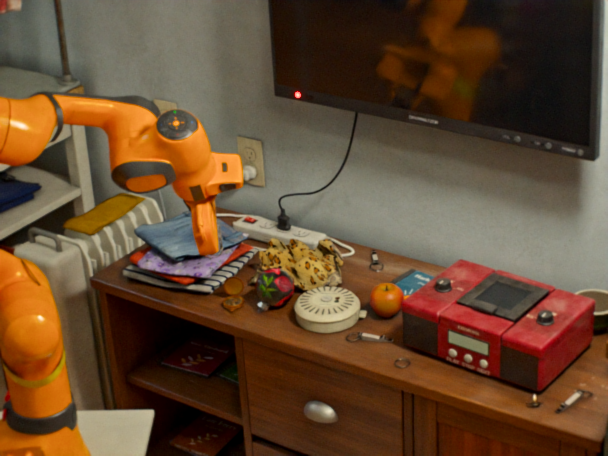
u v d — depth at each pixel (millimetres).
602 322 2422
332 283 2681
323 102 2623
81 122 2242
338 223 2892
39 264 2872
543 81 2301
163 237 2756
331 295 2570
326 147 2821
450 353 2371
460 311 2360
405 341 2438
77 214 3307
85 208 3284
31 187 3217
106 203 3097
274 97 2849
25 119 2086
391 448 2467
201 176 2255
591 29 2200
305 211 2935
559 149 2341
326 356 2450
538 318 2303
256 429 2678
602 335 2450
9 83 3174
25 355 2106
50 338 2111
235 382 2860
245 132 2944
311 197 2907
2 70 3271
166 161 2199
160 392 2865
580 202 2497
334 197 2867
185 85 2994
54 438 2269
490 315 2341
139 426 2451
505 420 2252
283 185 2942
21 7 3221
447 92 2435
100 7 3053
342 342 2487
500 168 2576
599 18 2185
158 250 2724
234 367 2902
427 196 2714
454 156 2631
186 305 2648
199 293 2691
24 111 2093
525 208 2580
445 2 2354
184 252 2692
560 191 2514
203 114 2998
